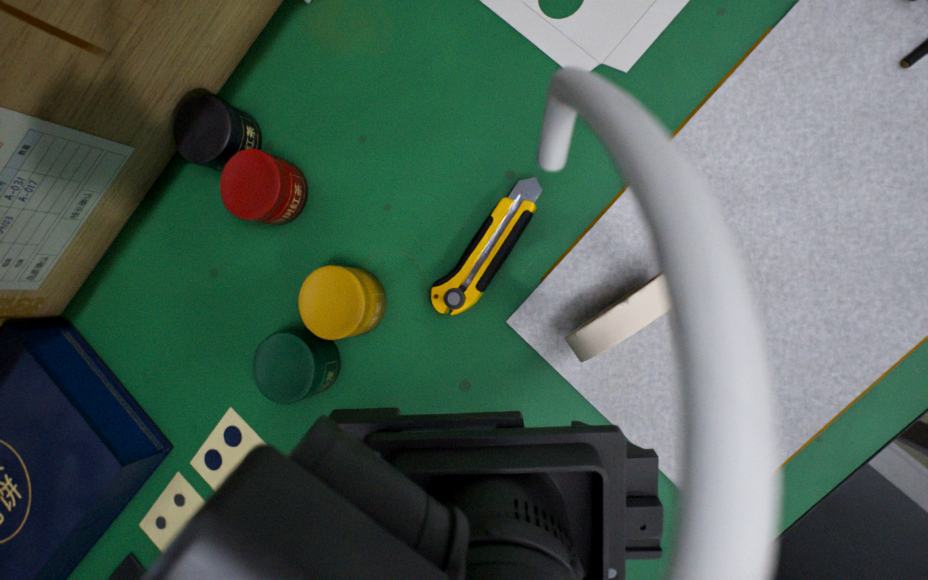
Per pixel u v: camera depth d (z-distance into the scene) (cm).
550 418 51.7
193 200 62.1
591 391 50.2
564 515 19.3
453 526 13.3
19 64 44.1
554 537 16.8
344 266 57.2
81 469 57.6
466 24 53.5
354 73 56.7
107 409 61.1
